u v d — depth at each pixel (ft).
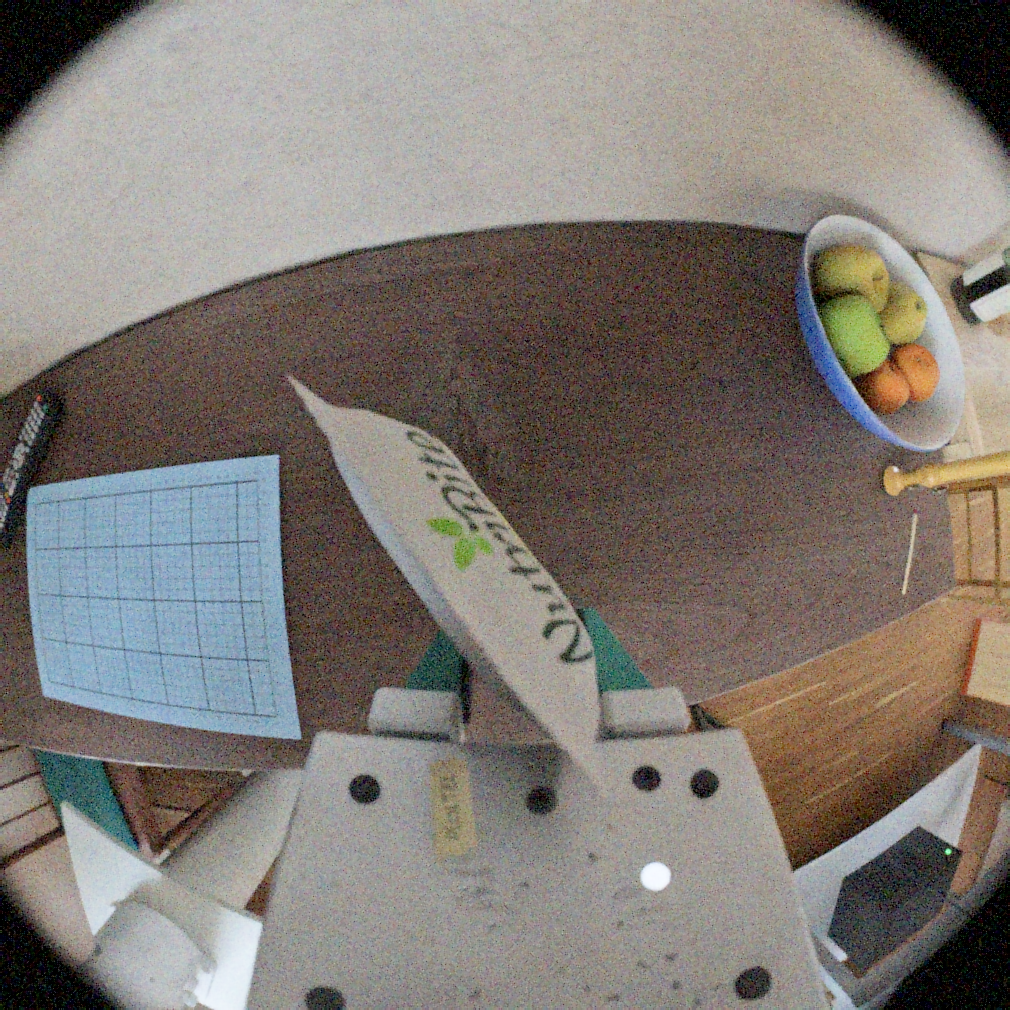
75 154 0.455
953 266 1.215
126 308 1.064
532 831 0.218
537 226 1.255
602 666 0.371
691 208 1.188
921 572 1.198
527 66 0.636
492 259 1.189
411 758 0.260
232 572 1.093
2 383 1.040
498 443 1.156
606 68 0.644
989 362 1.188
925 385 0.988
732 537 1.168
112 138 0.479
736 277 1.226
